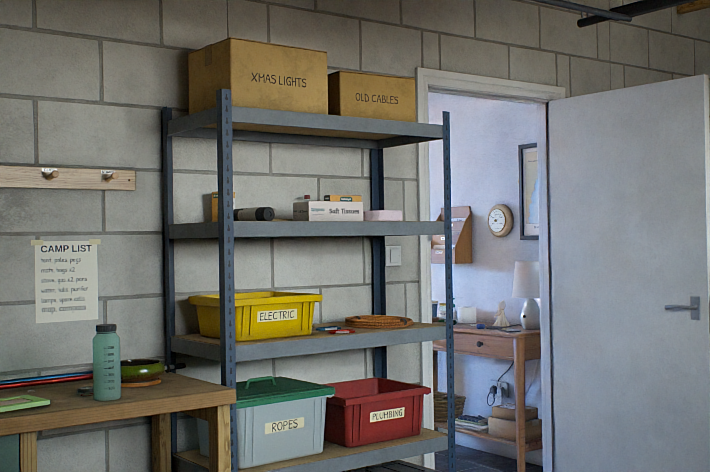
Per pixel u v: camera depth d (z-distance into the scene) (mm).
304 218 3046
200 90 3045
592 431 4202
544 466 4493
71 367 2955
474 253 5471
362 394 3558
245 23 3370
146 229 3118
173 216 3156
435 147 5753
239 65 2902
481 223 5418
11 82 2848
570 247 4292
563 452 4338
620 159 4064
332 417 3223
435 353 5707
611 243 4107
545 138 4449
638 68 4848
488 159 5364
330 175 3600
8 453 2329
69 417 2382
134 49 3101
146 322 3113
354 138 3632
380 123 3162
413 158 3865
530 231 5085
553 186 4370
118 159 3060
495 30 4183
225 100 2785
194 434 3218
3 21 2836
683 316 3822
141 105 3117
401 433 3297
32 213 2882
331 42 3610
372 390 3588
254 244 3380
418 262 3872
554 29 4435
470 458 5225
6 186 2812
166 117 3111
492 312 5350
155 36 3148
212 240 3273
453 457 3347
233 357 2790
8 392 2692
